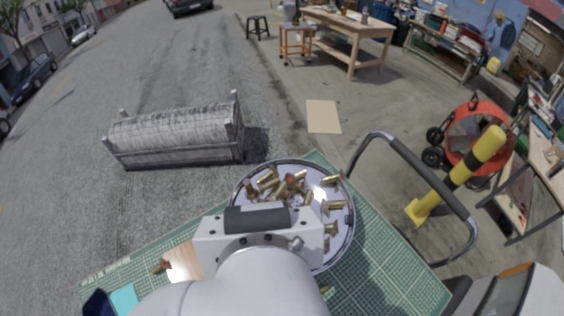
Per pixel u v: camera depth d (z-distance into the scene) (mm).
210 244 161
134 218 1288
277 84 2320
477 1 2788
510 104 2477
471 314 330
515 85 3384
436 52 2936
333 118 1910
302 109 2009
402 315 318
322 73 2496
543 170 612
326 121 1883
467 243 343
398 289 357
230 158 1545
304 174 418
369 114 1966
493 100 2450
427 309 314
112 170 1578
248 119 1930
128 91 2535
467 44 2057
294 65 2645
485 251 995
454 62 2723
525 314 150
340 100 2110
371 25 1898
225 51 3104
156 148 1384
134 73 2967
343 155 1633
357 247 430
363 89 2268
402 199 1359
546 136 815
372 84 2356
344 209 384
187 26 4816
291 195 388
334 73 2504
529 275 214
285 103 2076
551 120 954
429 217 1248
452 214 1238
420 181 1448
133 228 1237
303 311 76
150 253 417
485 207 1228
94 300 296
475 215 1200
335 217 373
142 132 1331
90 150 1768
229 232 166
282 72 2514
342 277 390
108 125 2032
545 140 801
